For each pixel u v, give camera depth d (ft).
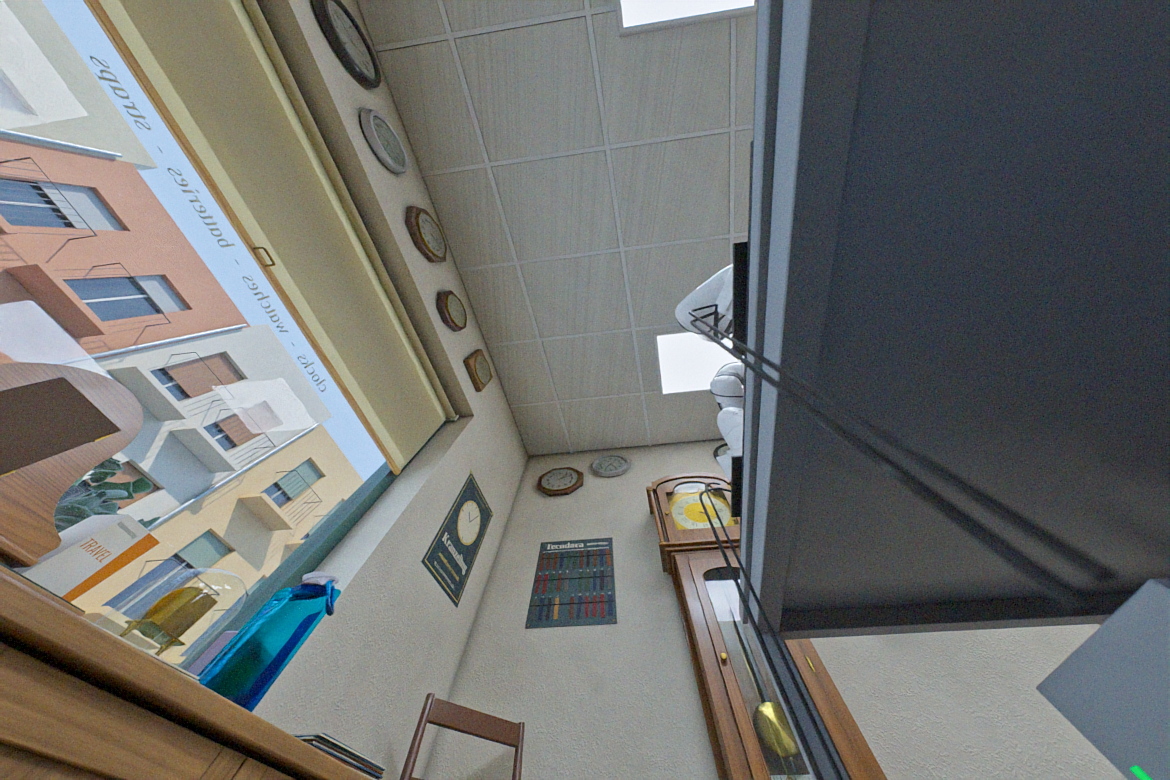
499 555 6.551
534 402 8.836
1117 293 1.217
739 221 6.692
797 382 0.658
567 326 7.793
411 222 5.451
